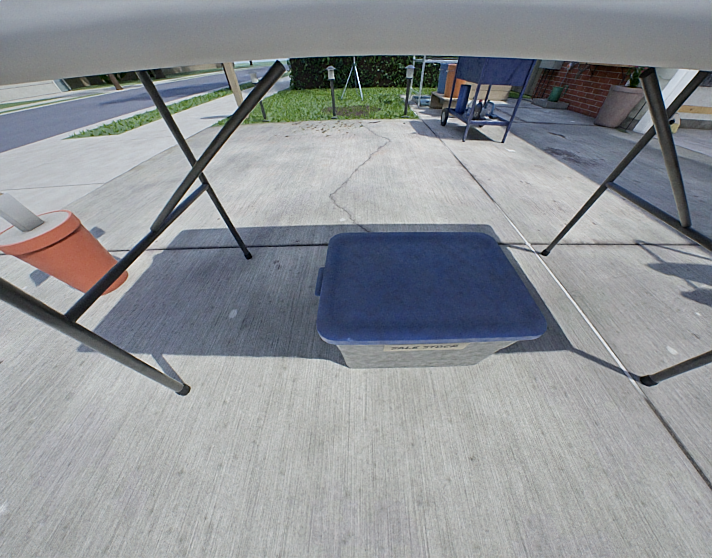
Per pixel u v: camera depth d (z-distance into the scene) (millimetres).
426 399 608
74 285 804
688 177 1688
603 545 399
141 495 465
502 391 614
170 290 897
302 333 757
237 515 447
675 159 391
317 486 483
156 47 53
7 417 566
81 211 1405
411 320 468
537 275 922
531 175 1650
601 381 619
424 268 569
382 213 1266
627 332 726
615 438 522
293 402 608
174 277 949
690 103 2786
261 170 1760
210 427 563
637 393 591
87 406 591
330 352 710
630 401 578
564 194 1438
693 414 546
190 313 816
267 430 560
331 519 444
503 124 2107
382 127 2639
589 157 1974
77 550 402
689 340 696
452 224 1186
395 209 1294
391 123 2784
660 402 571
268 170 1754
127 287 912
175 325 780
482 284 529
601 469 482
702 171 1792
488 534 421
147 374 503
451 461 509
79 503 451
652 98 322
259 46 54
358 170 1702
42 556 394
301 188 1507
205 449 529
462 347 509
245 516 446
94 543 410
